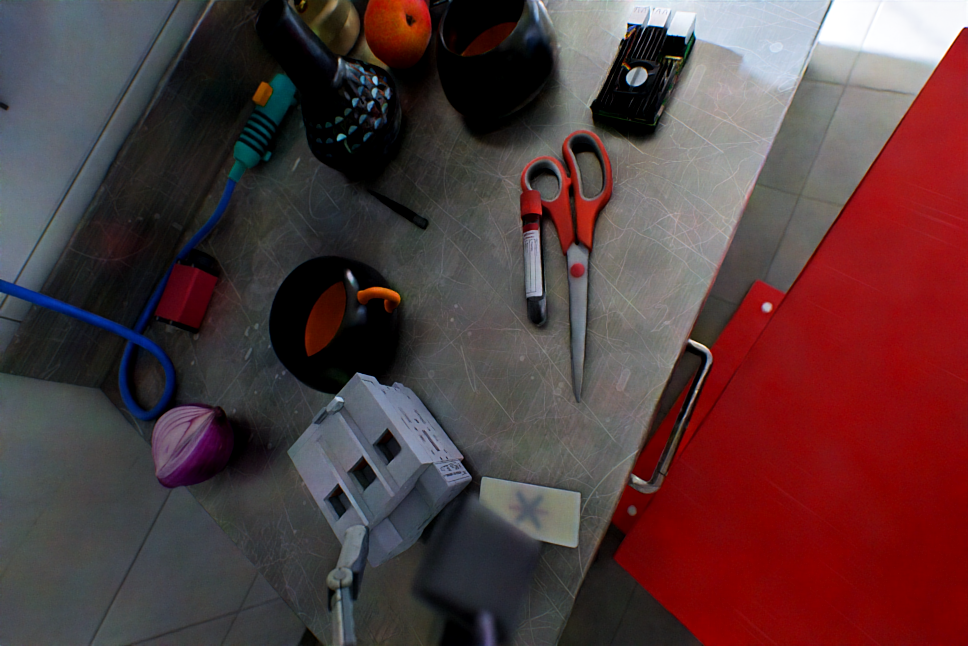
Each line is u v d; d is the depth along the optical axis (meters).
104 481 0.624
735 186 0.339
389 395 0.327
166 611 0.795
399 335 0.417
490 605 0.103
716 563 0.366
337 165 0.457
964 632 0.305
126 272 0.543
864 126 1.114
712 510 0.377
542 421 0.346
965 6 1.100
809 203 1.114
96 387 0.560
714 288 1.144
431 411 0.384
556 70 0.430
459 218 0.426
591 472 0.323
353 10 0.538
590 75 0.414
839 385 0.367
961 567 0.314
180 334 0.534
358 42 0.553
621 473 0.316
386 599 0.355
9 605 0.579
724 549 0.367
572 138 0.390
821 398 0.369
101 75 0.471
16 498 0.543
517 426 0.353
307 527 0.399
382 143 0.450
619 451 0.320
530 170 0.400
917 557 0.323
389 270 0.441
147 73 0.503
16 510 0.548
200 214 0.582
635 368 0.331
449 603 0.102
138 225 0.536
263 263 0.512
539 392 0.353
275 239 0.515
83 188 0.492
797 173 1.143
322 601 0.375
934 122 0.391
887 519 0.335
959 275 0.357
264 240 0.522
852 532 0.340
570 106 0.413
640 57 0.381
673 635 0.988
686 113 0.369
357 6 0.574
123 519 0.667
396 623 0.347
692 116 0.366
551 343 0.360
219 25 0.532
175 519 0.743
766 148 0.338
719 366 1.082
